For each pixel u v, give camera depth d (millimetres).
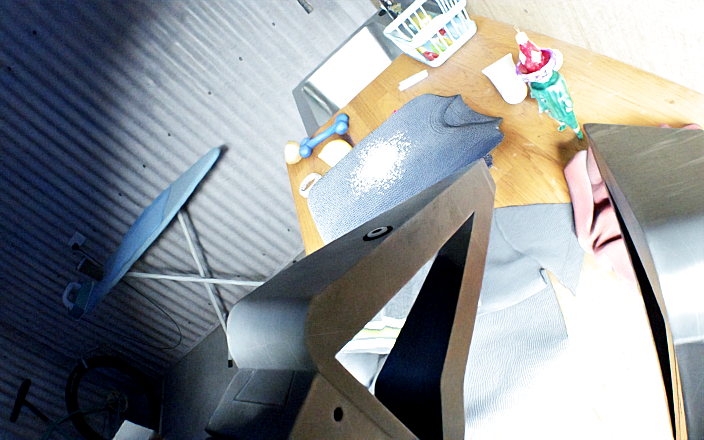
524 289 423
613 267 331
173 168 2104
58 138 1852
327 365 58
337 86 1572
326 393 57
